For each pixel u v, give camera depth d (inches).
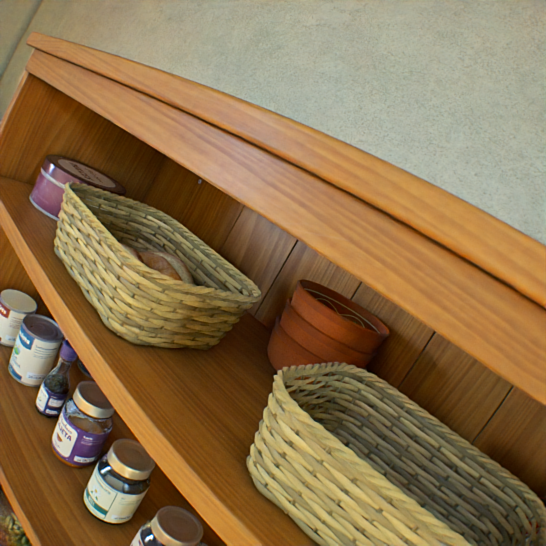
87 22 53.71
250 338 24.87
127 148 33.38
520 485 13.95
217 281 22.87
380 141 26.66
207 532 23.78
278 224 11.68
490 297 8.44
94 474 20.66
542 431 18.17
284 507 12.30
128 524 21.34
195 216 33.13
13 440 22.11
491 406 19.90
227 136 13.20
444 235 8.57
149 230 25.98
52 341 26.98
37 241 21.26
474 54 23.71
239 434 15.43
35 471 21.06
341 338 20.16
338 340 20.22
